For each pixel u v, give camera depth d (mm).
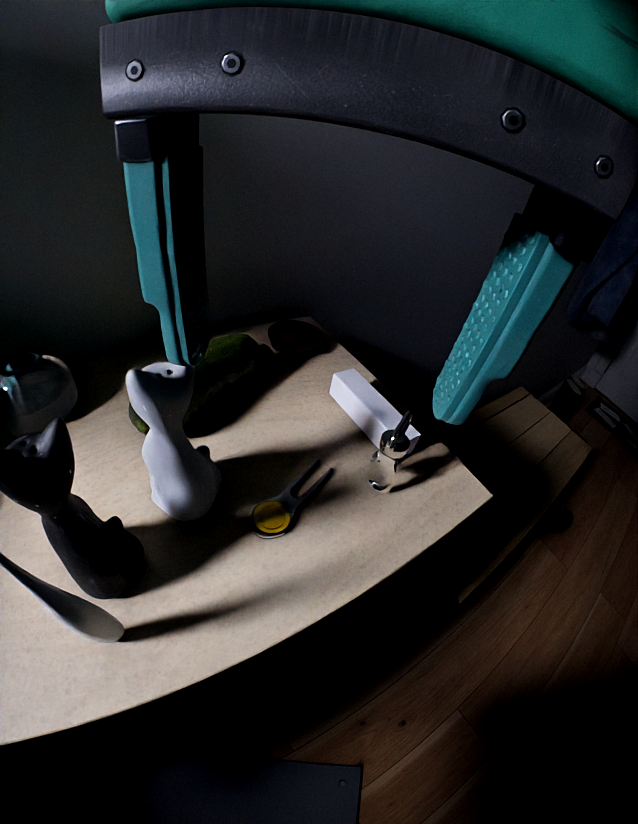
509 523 746
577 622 951
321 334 381
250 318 416
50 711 98
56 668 115
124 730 302
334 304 479
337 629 485
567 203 56
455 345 111
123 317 318
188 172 74
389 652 862
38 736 86
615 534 1294
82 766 449
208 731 620
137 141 58
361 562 202
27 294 239
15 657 110
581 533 1283
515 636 916
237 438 262
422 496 250
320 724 683
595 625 937
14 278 222
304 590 183
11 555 150
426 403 888
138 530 189
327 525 219
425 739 665
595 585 1076
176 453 173
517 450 958
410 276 526
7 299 228
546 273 69
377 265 472
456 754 628
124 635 141
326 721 692
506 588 1058
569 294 1053
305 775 564
